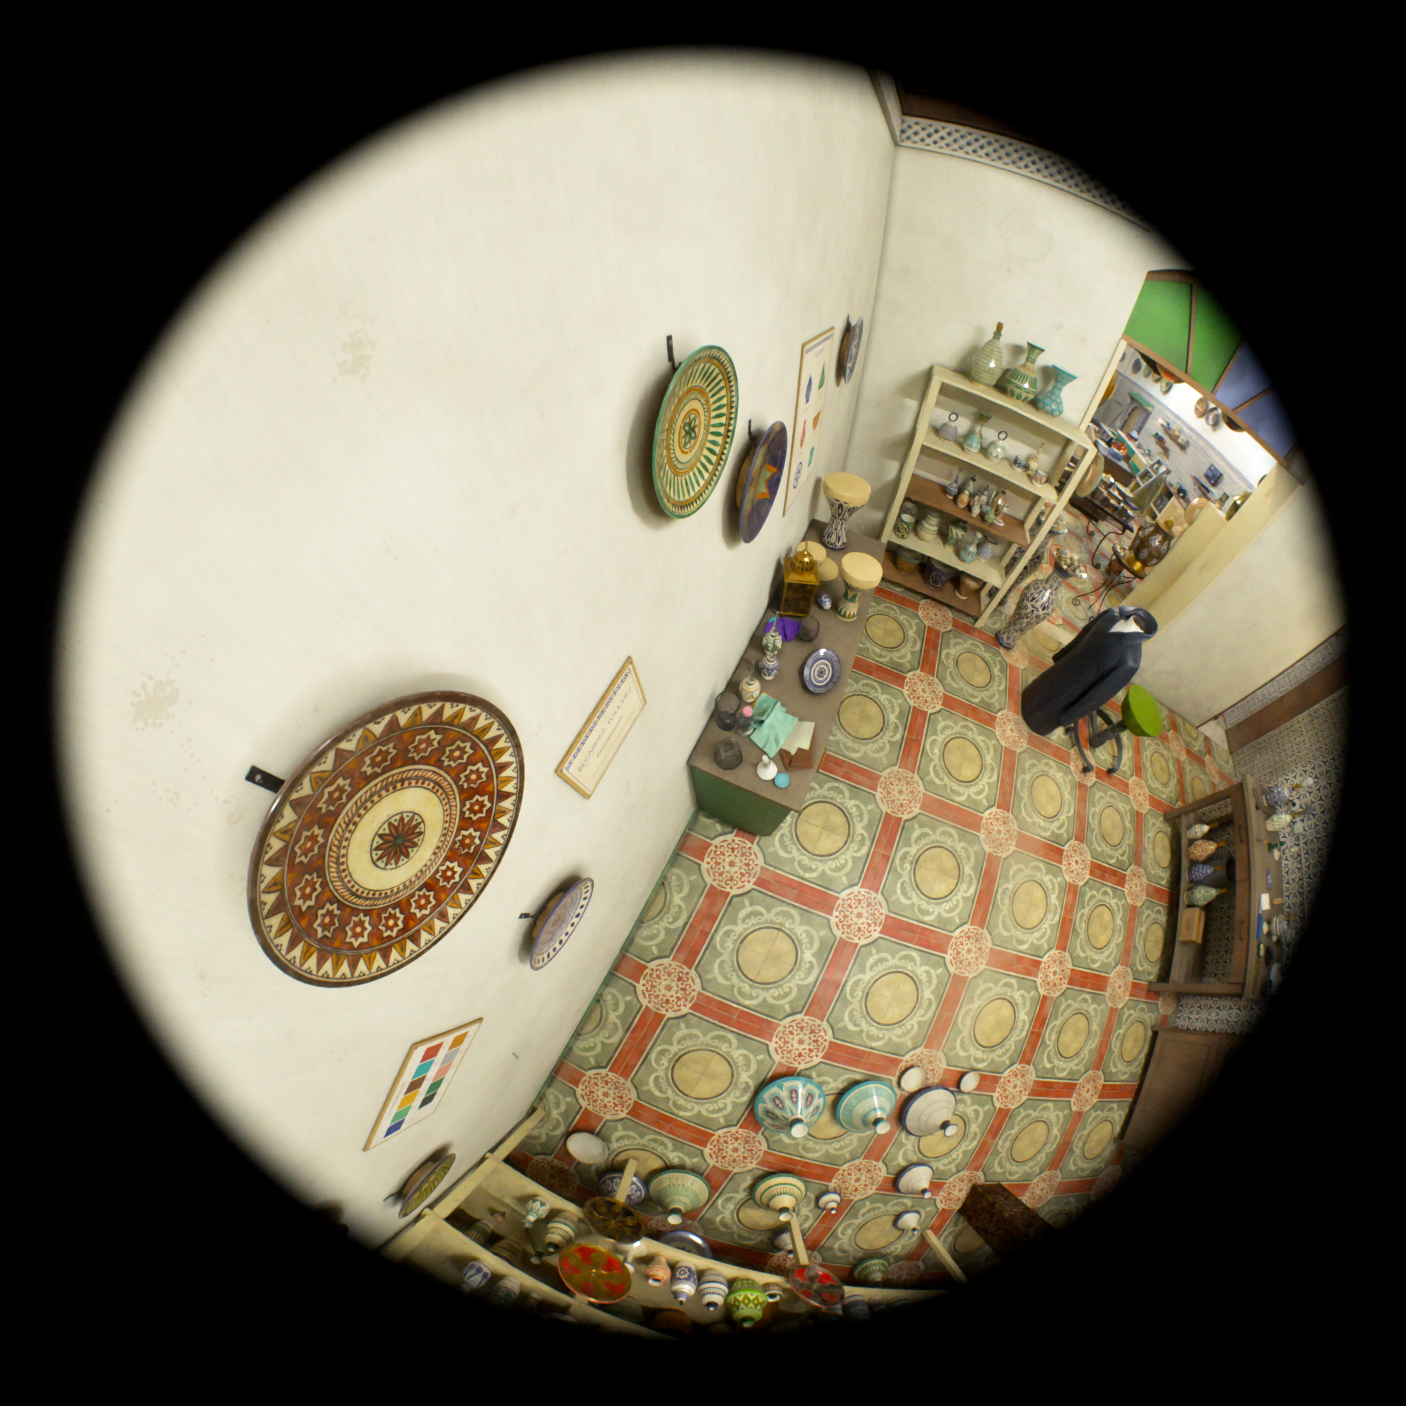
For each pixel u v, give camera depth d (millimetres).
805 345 786
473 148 74
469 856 385
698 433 510
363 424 156
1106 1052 1049
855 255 836
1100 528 3516
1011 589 2605
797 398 920
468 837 381
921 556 2667
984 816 1990
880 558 1837
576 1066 1436
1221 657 1512
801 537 1876
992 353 1240
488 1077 658
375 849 257
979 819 1985
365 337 123
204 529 93
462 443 232
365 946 244
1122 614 1441
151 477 54
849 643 1587
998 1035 1329
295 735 186
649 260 267
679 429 459
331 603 190
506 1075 777
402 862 293
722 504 767
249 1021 130
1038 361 1221
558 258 193
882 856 1945
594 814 773
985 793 2059
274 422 104
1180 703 2065
